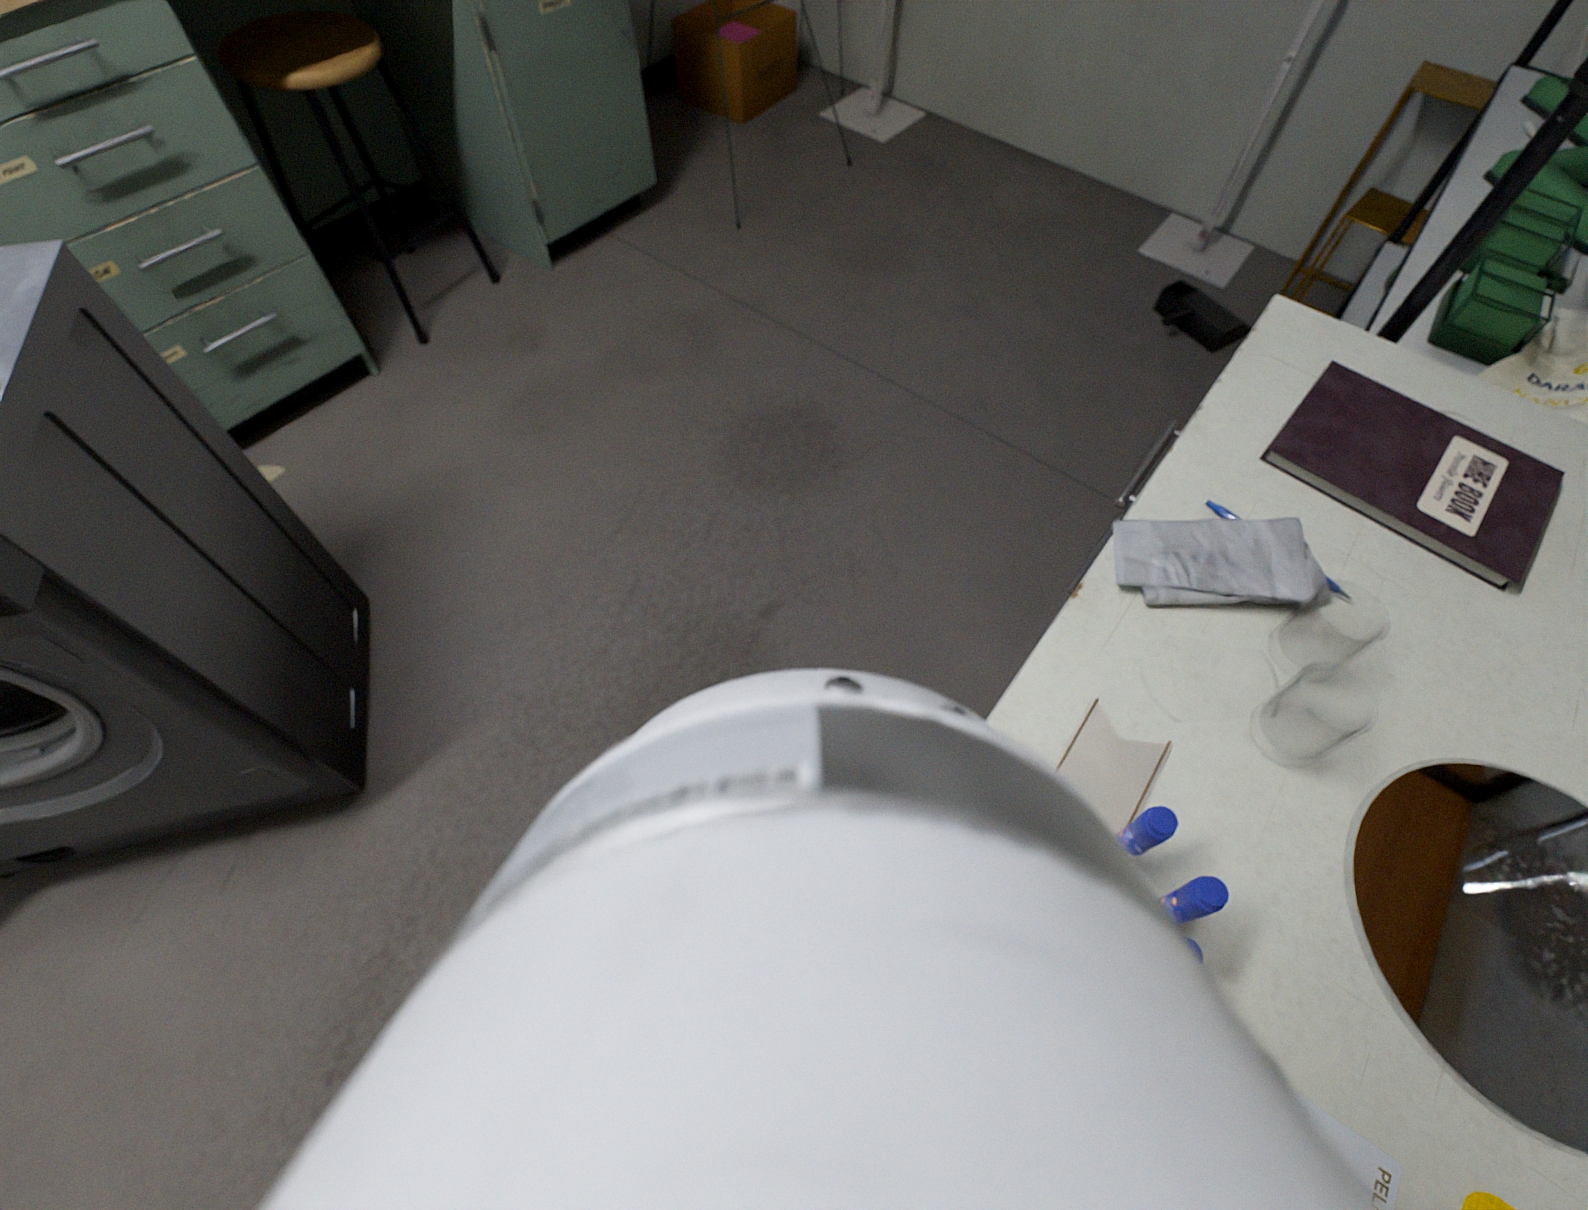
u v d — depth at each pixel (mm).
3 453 774
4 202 1262
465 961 50
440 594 1643
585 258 2304
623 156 2226
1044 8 2464
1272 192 2431
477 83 1867
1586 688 610
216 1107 1144
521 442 1890
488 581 1667
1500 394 801
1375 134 2186
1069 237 2512
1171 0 2257
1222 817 535
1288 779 553
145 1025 1194
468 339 2081
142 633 915
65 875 1304
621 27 2000
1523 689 606
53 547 811
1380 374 808
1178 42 2315
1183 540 644
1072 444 1994
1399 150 2178
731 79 2676
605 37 1978
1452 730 582
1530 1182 430
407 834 1371
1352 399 754
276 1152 1119
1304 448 712
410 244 1928
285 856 1339
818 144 2741
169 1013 1204
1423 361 824
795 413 1996
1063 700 577
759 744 65
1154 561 633
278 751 1151
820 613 1671
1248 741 568
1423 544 679
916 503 1854
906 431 1984
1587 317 985
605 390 2004
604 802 64
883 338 2179
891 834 52
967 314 2261
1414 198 2230
